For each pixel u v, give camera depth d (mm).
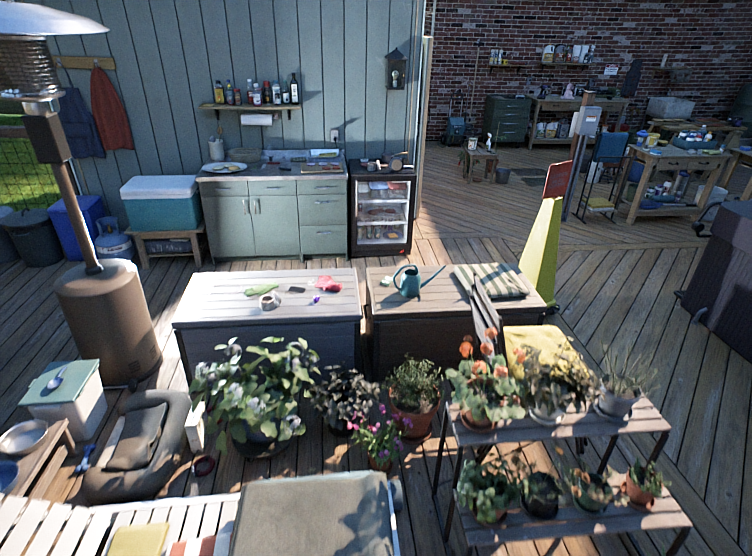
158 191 3876
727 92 8677
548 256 3467
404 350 2947
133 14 3727
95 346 2764
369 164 4157
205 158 4388
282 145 4409
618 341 3530
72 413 2466
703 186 5686
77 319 2661
